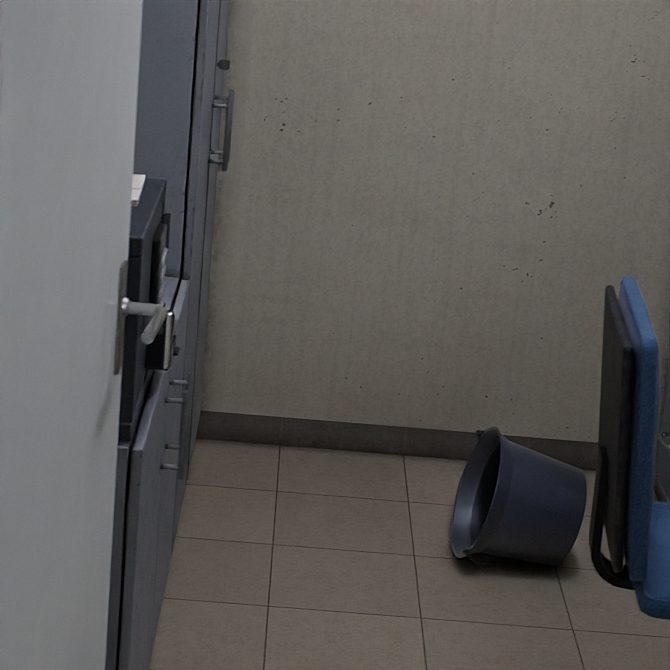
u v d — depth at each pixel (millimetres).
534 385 4832
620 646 3893
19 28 1561
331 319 4776
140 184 3051
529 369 4819
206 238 4367
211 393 4835
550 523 4131
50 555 2019
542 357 4809
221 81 4469
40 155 1721
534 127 4630
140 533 2931
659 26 4557
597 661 3816
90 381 2211
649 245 4722
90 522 2335
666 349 4804
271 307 4766
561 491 4148
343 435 4871
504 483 4094
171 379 3371
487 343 4797
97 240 2158
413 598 4032
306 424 4861
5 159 1553
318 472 4711
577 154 4651
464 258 4730
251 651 3722
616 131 4634
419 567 4195
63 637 2184
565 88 4602
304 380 4825
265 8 4540
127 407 2824
